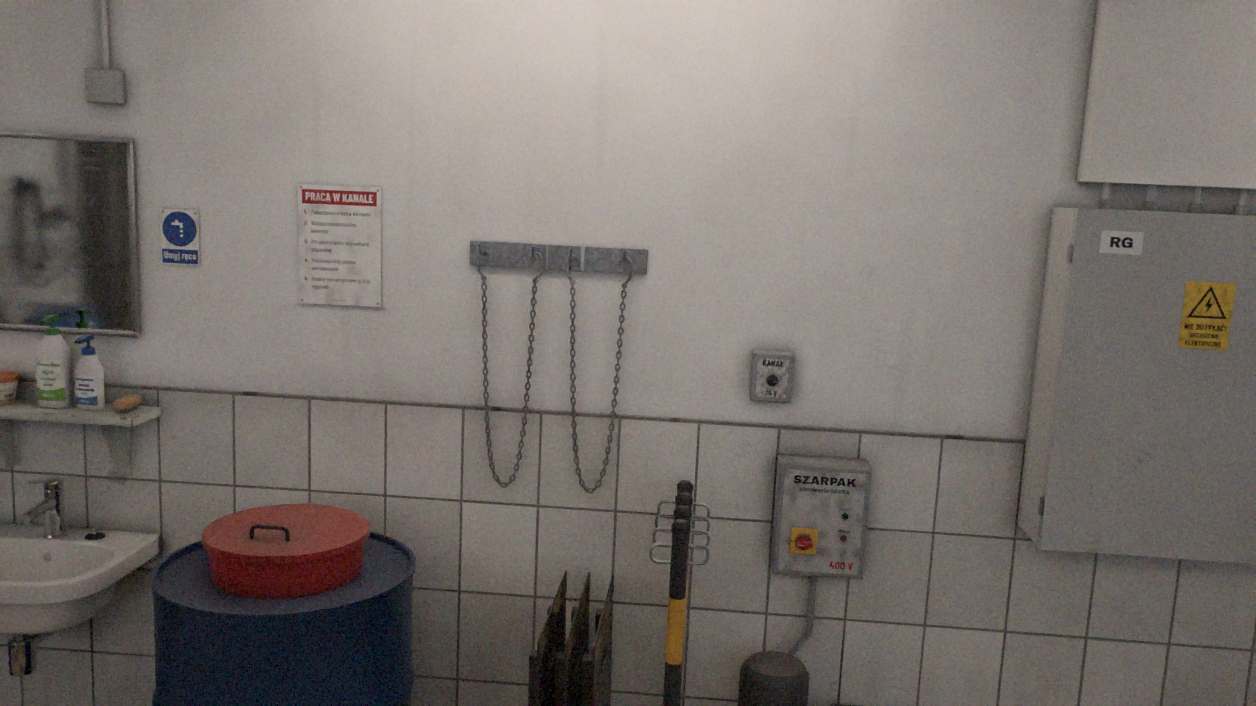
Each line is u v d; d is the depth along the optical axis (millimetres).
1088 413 2422
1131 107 2410
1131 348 2392
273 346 2736
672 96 2565
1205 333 2375
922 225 2570
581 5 2546
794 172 2572
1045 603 2694
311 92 2626
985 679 2738
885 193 2565
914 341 2616
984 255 2571
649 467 2713
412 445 2750
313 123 2638
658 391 2682
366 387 2736
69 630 2903
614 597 2775
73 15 2639
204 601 2271
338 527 2447
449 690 2851
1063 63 2489
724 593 2752
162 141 2673
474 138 2615
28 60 2665
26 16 2647
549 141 2603
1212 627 2673
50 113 2682
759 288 2623
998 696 2744
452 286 2678
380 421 2745
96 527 2776
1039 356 2562
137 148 2680
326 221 2669
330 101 2626
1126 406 2413
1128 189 2523
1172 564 2655
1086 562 2670
